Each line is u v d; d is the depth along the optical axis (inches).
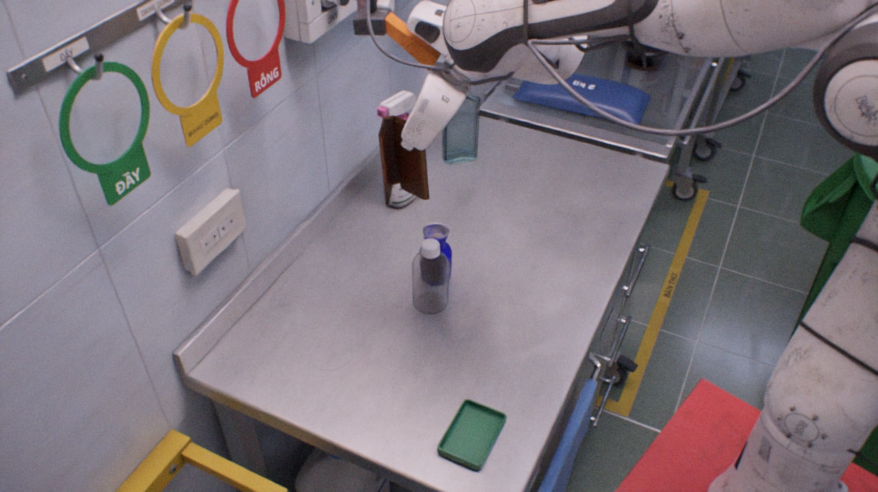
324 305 50.21
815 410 27.51
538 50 30.36
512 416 43.49
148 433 44.80
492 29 30.21
